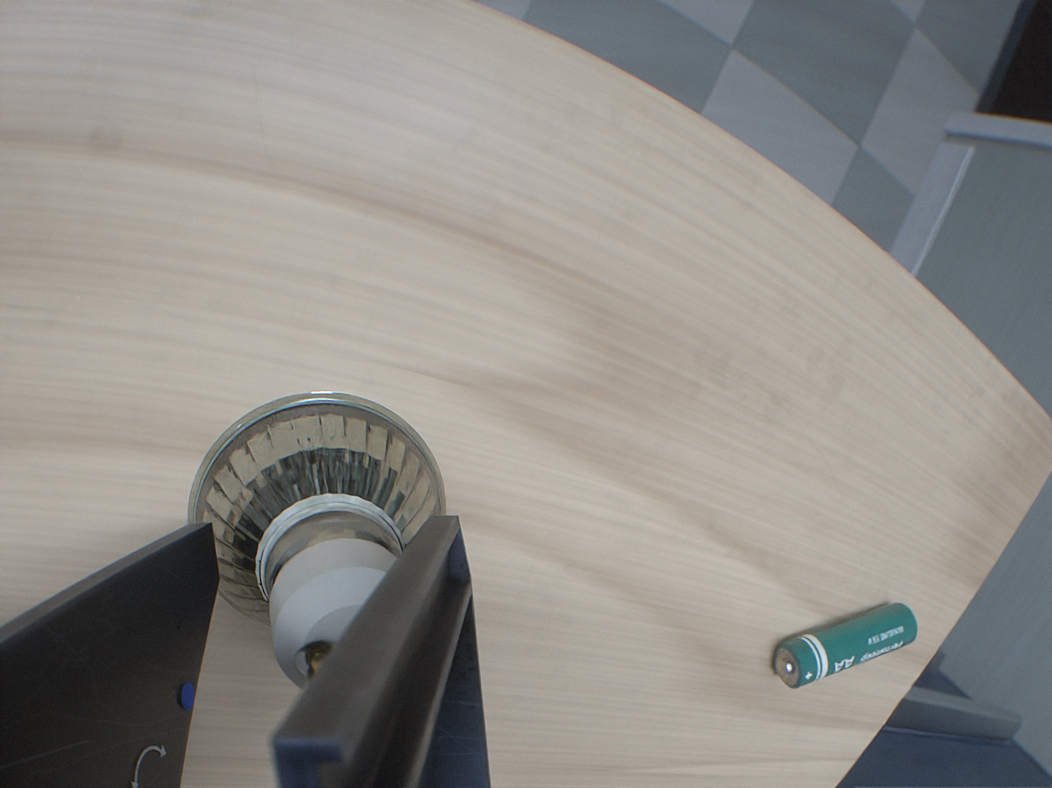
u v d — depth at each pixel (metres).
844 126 0.782
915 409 0.154
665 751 0.214
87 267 0.079
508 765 0.193
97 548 0.112
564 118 0.088
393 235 0.095
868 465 0.163
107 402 0.096
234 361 0.100
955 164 0.805
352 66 0.072
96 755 0.075
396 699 0.067
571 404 0.127
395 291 0.101
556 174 0.095
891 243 0.959
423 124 0.083
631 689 0.189
